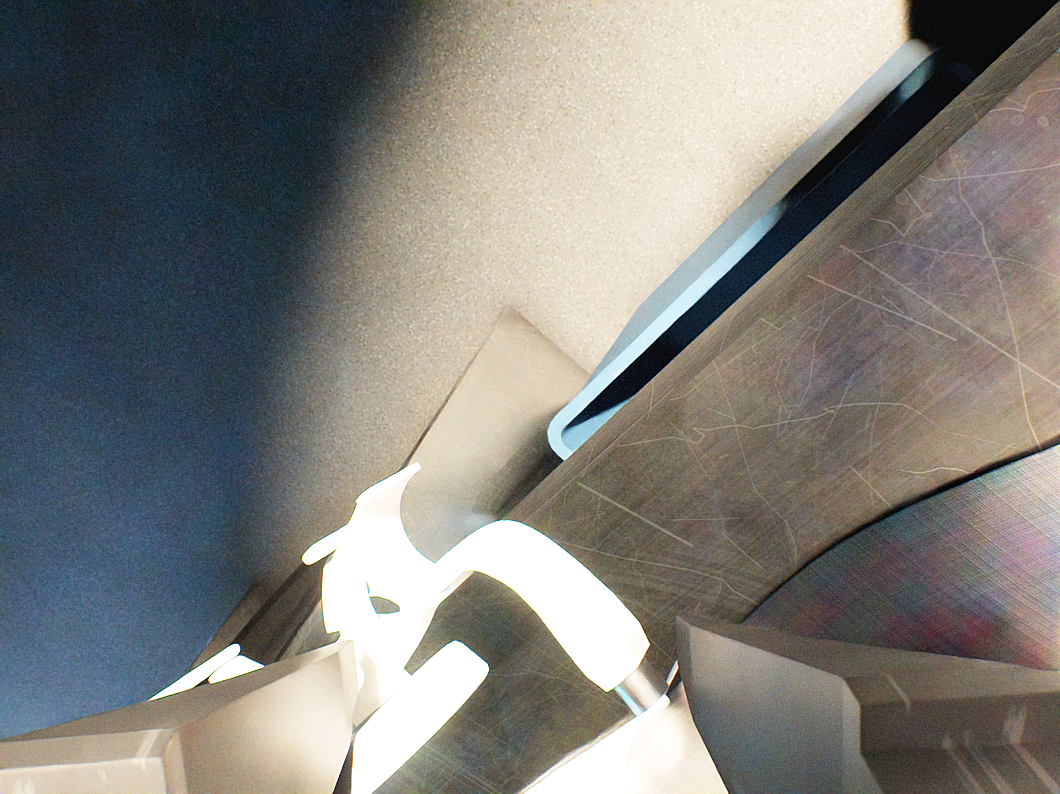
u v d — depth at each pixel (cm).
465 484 98.9
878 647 14.5
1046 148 22.7
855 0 105.0
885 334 25.4
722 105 112.3
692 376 27.2
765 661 14.8
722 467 28.1
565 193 120.6
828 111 110.2
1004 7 102.3
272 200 129.7
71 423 153.5
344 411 141.6
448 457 100.0
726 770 17.1
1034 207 23.3
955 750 11.9
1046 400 25.2
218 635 149.4
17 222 139.7
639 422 28.4
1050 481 25.9
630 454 28.5
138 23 123.2
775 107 111.2
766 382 26.6
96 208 136.0
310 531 152.7
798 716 13.9
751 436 27.4
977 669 12.4
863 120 81.3
